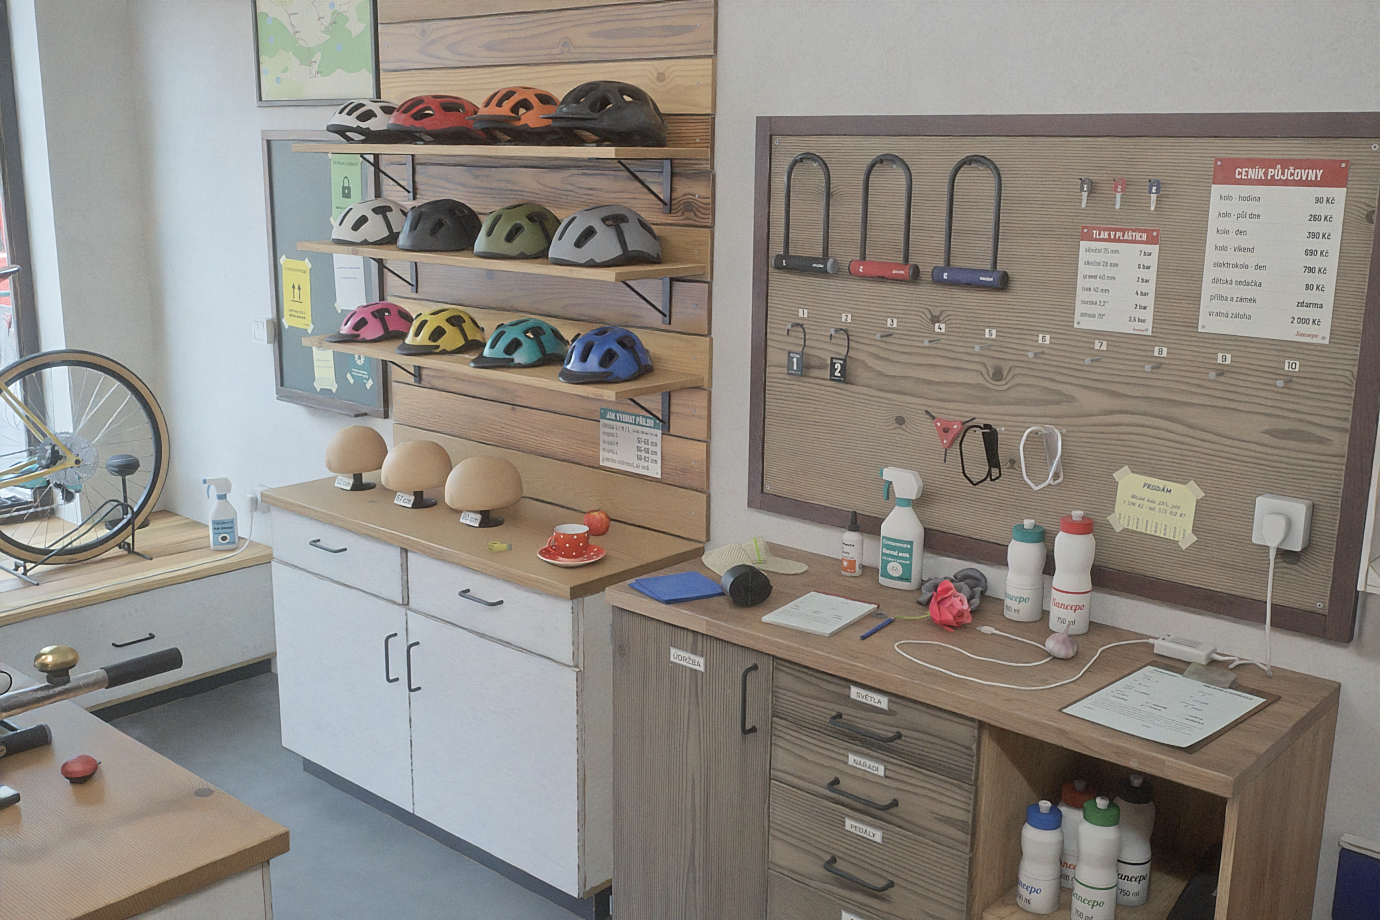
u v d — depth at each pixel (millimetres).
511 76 3487
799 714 2570
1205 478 2460
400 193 3866
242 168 4414
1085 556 2561
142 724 4316
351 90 3952
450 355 3468
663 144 3093
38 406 4914
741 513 3237
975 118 2637
